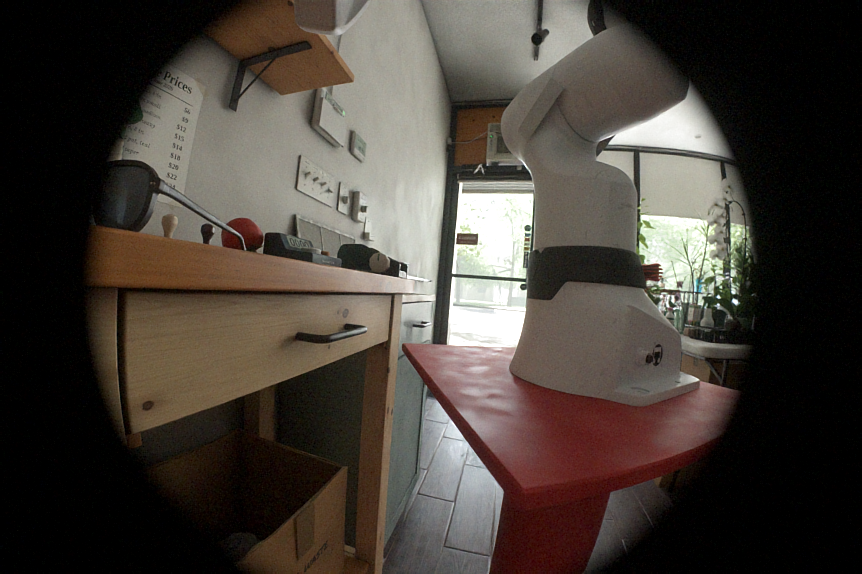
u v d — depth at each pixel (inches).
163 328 7.28
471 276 118.38
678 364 11.79
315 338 12.72
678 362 11.78
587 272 10.65
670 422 7.69
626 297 10.48
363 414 24.83
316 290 12.64
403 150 71.09
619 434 7.04
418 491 47.79
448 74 104.18
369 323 20.43
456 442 66.05
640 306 10.64
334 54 24.40
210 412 25.88
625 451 6.14
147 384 6.81
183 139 21.29
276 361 11.85
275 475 23.88
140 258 5.81
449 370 12.46
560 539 10.40
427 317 44.55
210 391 8.83
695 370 63.32
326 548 19.20
